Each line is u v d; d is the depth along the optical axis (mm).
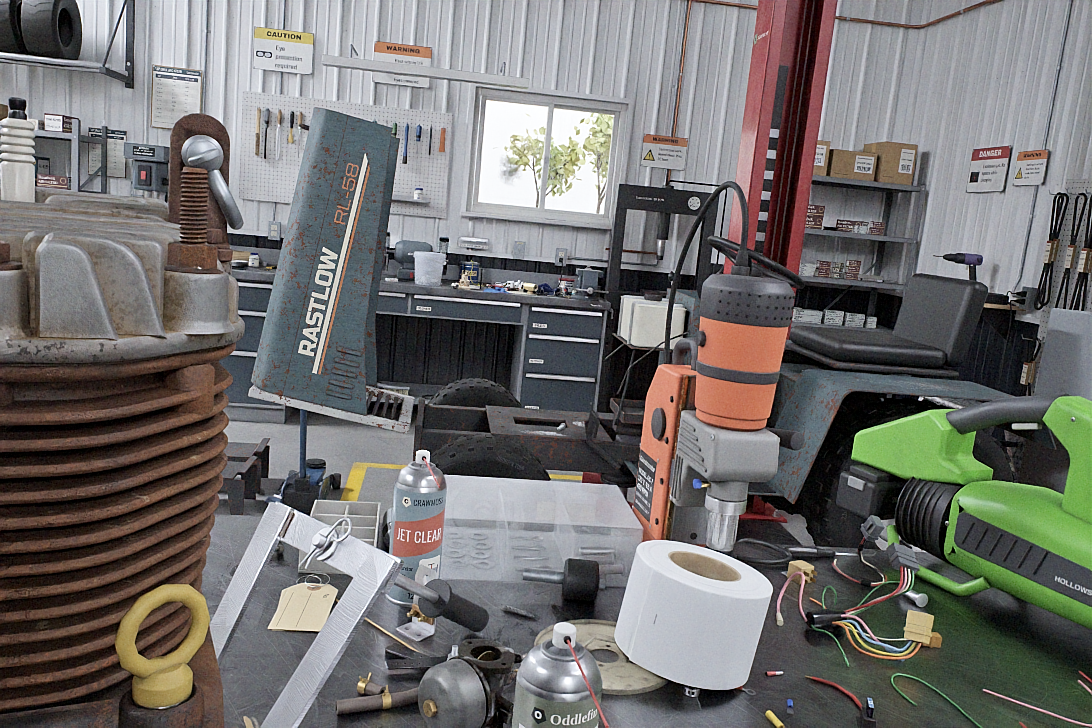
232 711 833
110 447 298
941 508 1323
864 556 1415
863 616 1185
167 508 316
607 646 1032
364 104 5629
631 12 5727
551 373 5457
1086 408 1169
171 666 293
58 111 5480
